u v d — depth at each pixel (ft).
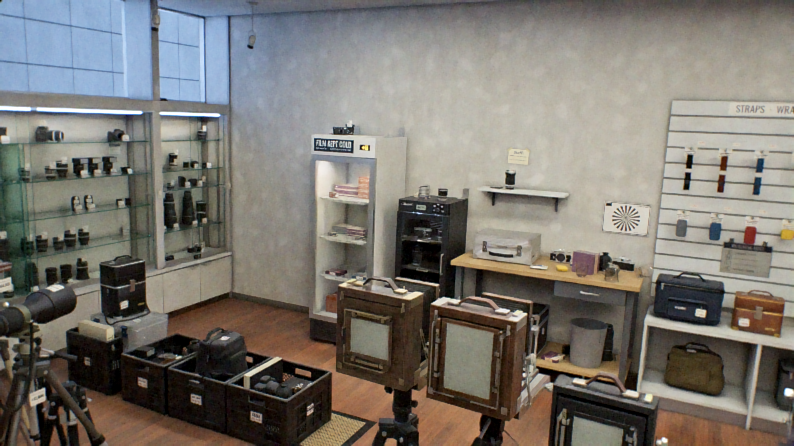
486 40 14.389
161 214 16.221
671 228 13.064
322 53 16.443
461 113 14.912
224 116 18.073
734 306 12.050
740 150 12.316
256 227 18.291
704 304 12.025
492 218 14.923
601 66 13.328
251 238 18.436
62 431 9.416
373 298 5.291
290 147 17.335
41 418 8.713
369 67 15.867
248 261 18.613
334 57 16.294
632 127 13.214
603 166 13.593
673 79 12.731
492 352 4.749
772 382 12.673
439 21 14.844
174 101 17.379
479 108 14.691
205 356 11.522
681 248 13.030
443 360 4.984
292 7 15.951
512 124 14.384
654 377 13.272
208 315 17.366
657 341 13.586
